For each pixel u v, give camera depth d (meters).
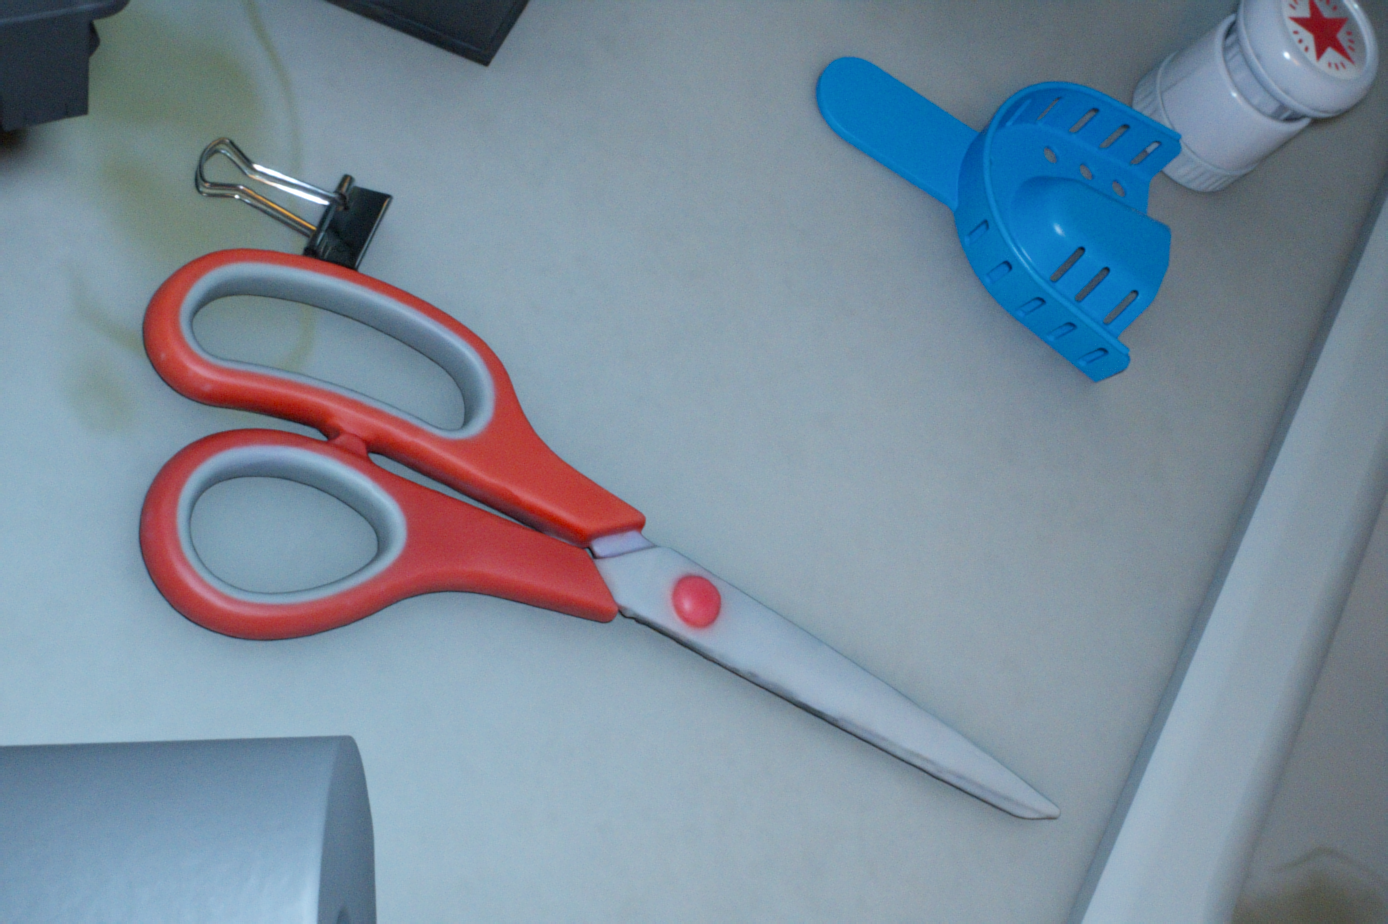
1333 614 0.423
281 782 0.066
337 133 0.354
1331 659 0.605
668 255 0.381
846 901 0.348
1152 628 0.407
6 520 0.300
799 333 0.390
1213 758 0.390
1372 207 0.495
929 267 0.414
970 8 0.450
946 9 0.446
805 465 0.379
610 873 0.328
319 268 0.329
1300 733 0.589
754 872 0.341
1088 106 0.438
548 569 0.330
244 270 0.322
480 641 0.331
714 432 0.371
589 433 0.357
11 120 0.214
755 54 0.412
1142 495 0.420
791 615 0.364
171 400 0.320
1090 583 0.404
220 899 0.062
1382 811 0.594
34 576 0.299
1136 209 0.437
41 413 0.309
